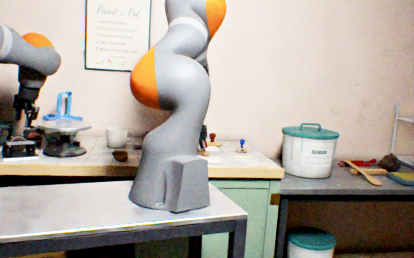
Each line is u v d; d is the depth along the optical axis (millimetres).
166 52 1183
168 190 1140
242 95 2182
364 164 2207
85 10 1951
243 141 1898
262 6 2123
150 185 1153
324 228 2416
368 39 2270
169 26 1313
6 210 1060
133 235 1034
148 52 1200
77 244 981
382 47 2295
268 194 1679
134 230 1034
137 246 1602
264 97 2208
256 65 2169
